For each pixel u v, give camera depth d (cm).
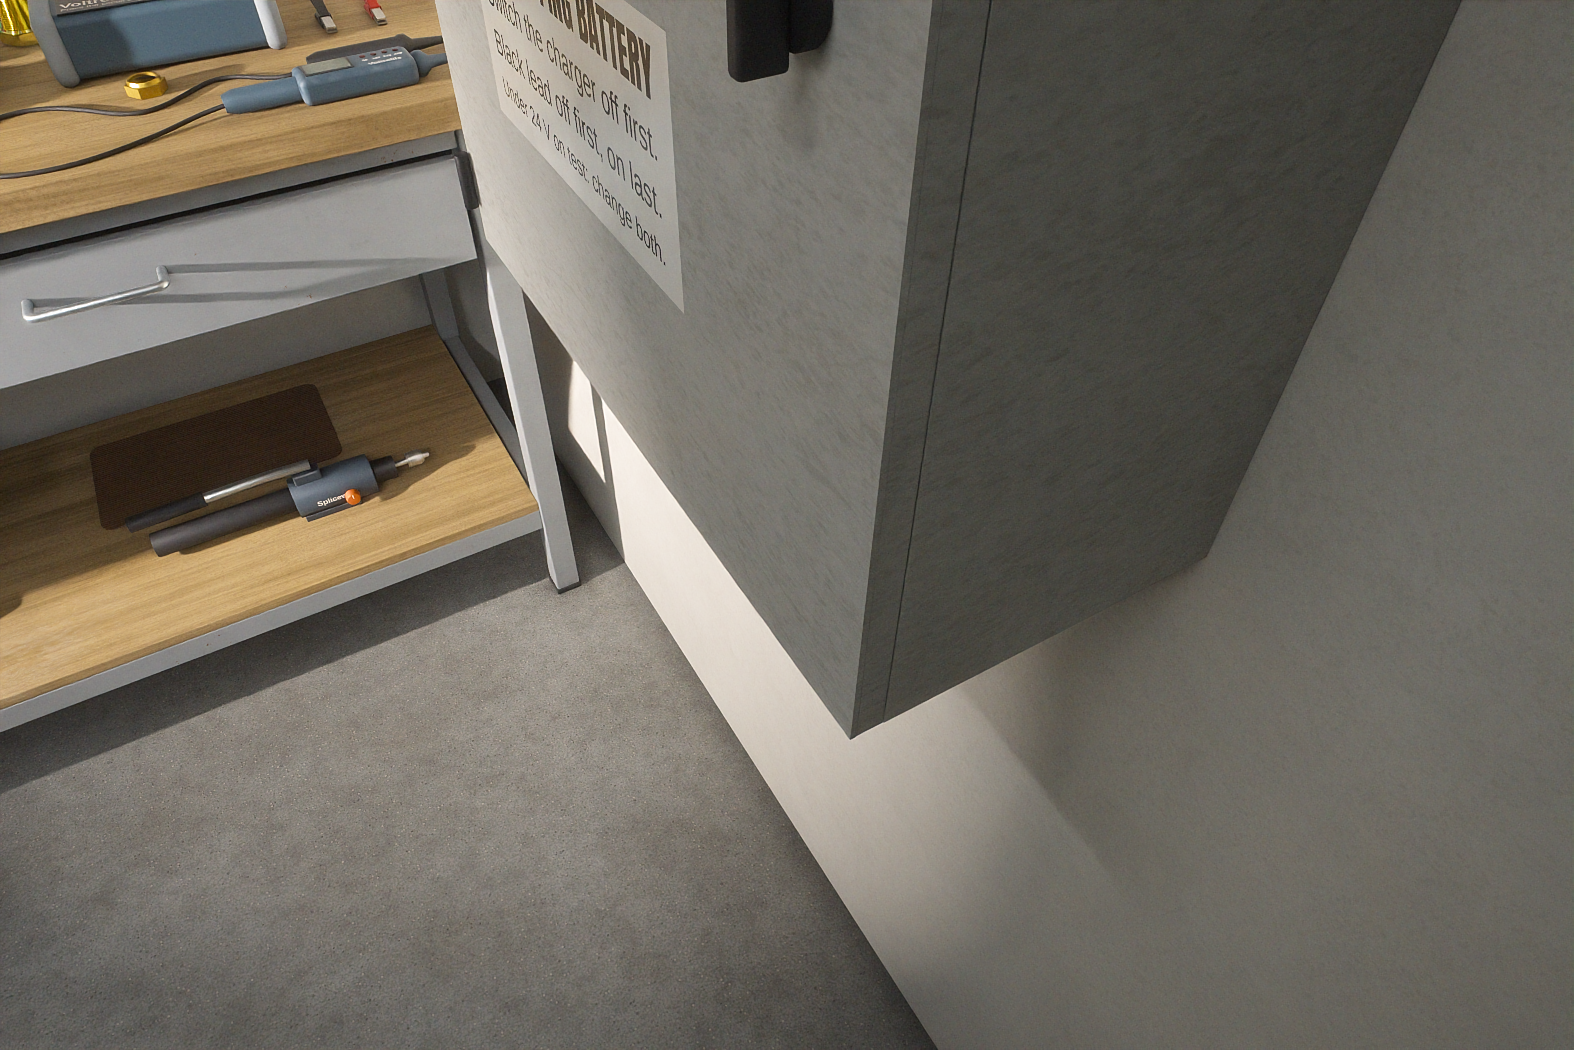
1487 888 46.2
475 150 68.6
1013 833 86.2
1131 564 49.8
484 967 131.6
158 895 137.5
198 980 129.8
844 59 27.4
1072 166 29.5
